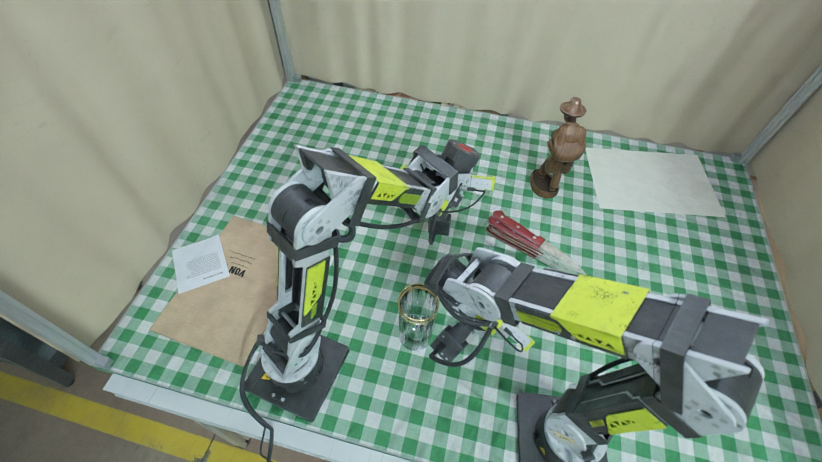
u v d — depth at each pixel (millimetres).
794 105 987
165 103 855
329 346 808
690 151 1161
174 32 831
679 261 953
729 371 346
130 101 766
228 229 975
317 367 744
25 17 580
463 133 1185
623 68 1048
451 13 1050
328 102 1252
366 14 1114
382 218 1007
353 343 829
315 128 1185
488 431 742
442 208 744
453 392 779
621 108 1143
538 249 921
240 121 1134
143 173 845
